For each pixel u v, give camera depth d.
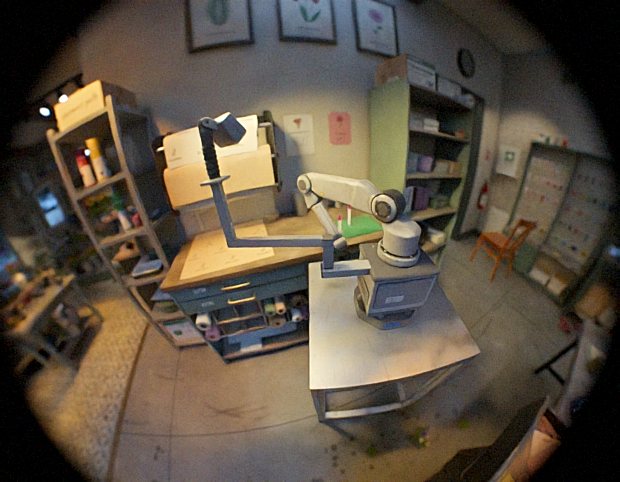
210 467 0.572
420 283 0.437
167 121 0.820
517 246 1.394
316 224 1.144
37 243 1.734
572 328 0.729
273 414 0.912
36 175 1.274
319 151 1.243
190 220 1.206
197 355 1.274
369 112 1.166
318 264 0.838
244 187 0.927
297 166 1.258
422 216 1.302
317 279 0.754
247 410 0.928
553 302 1.065
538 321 0.987
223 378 1.122
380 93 0.955
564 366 0.545
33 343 0.646
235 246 0.462
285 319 1.101
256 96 0.926
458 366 0.425
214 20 0.553
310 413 0.914
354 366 0.435
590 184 0.614
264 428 0.828
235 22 0.599
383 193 0.418
